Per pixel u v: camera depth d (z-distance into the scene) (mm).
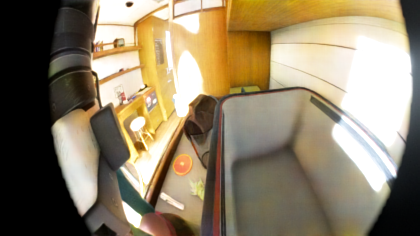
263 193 162
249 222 106
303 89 216
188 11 1743
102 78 479
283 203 123
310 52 241
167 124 1773
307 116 205
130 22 996
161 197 129
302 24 255
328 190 69
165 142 1330
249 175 214
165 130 1600
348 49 91
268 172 211
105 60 536
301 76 304
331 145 106
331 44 147
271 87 593
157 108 1650
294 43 330
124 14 680
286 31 368
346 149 62
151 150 1101
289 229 63
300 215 78
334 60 144
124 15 700
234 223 106
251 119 232
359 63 62
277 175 195
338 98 135
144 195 113
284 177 183
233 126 231
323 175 103
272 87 579
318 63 210
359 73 64
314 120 176
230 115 220
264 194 159
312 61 237
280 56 454
